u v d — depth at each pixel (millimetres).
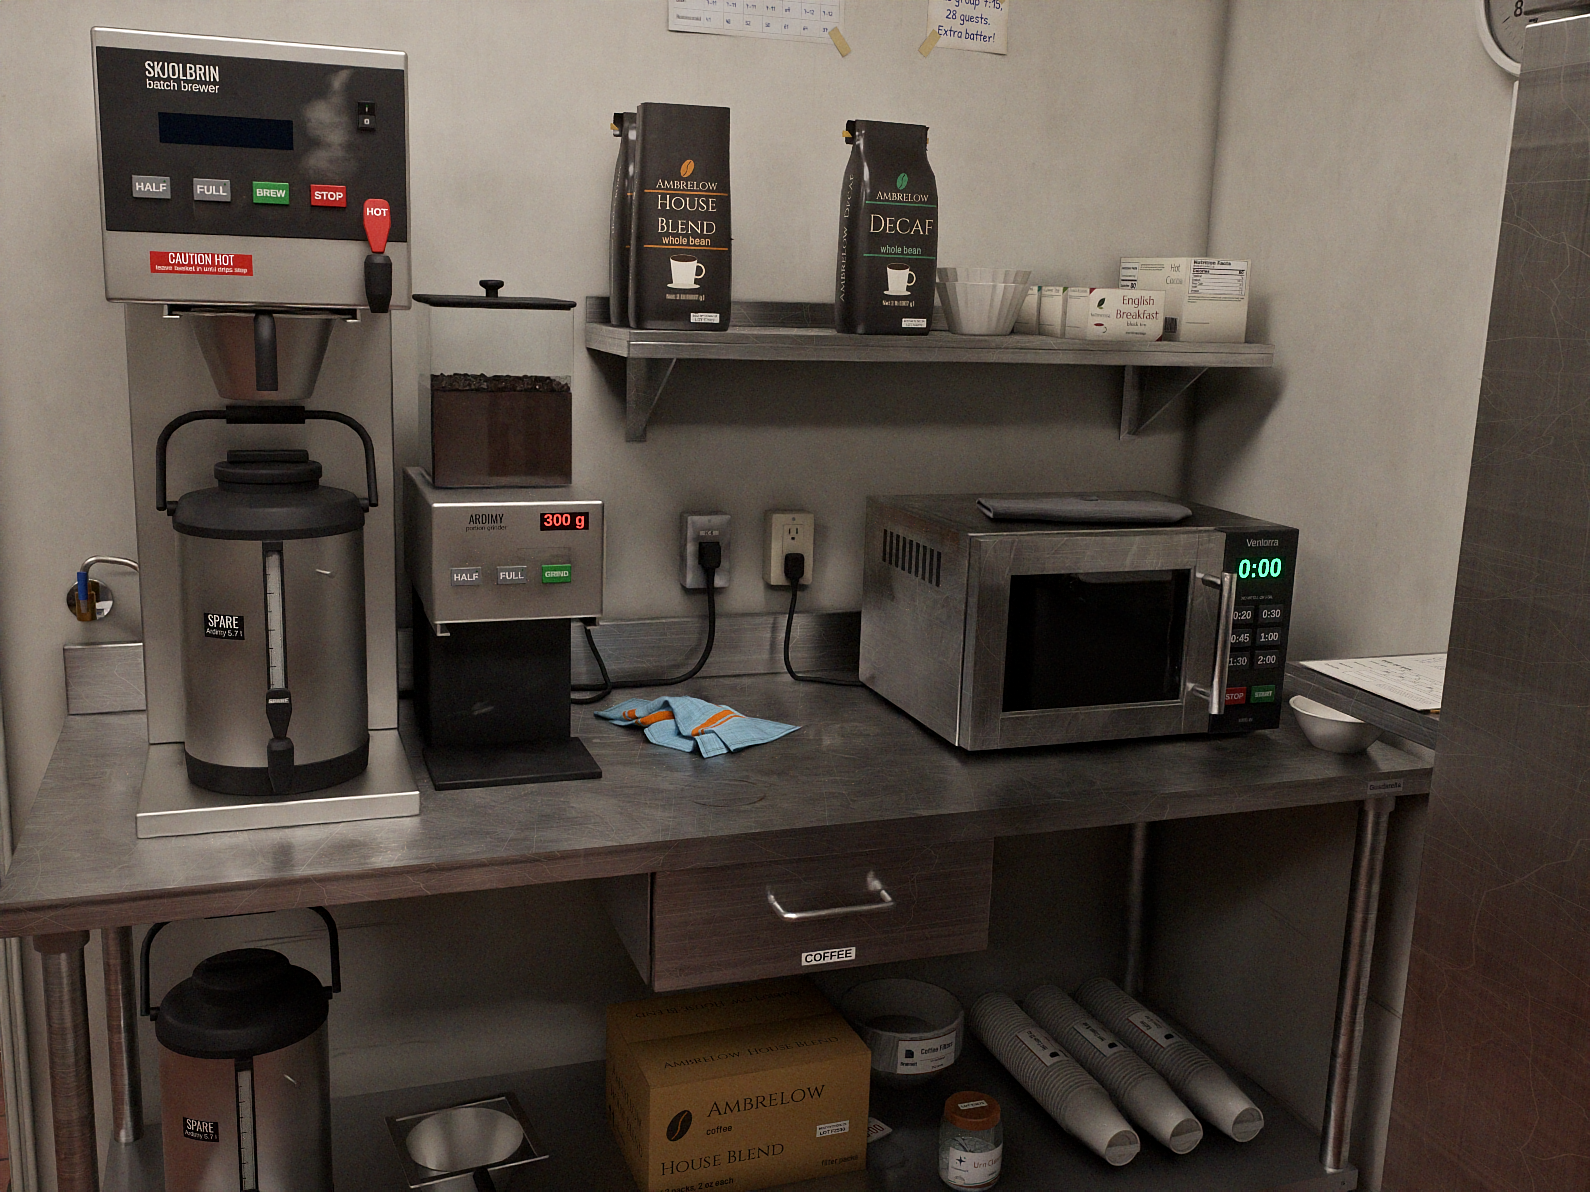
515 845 1706
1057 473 2616
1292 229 2411
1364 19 2240
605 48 2218
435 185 2177
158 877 1584
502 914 2435
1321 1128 2426
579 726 2160
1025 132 2468
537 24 2179
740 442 2411
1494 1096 960
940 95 2407
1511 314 924
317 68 1585
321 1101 1994
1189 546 2109
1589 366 872
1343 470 2319
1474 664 963
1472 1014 975
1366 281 2257
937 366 2499
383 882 1635
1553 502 900
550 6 2180
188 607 1726
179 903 1566
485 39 2160
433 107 2154
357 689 1807
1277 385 2460
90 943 2227
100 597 2132
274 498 1716
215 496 1720
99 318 2064
